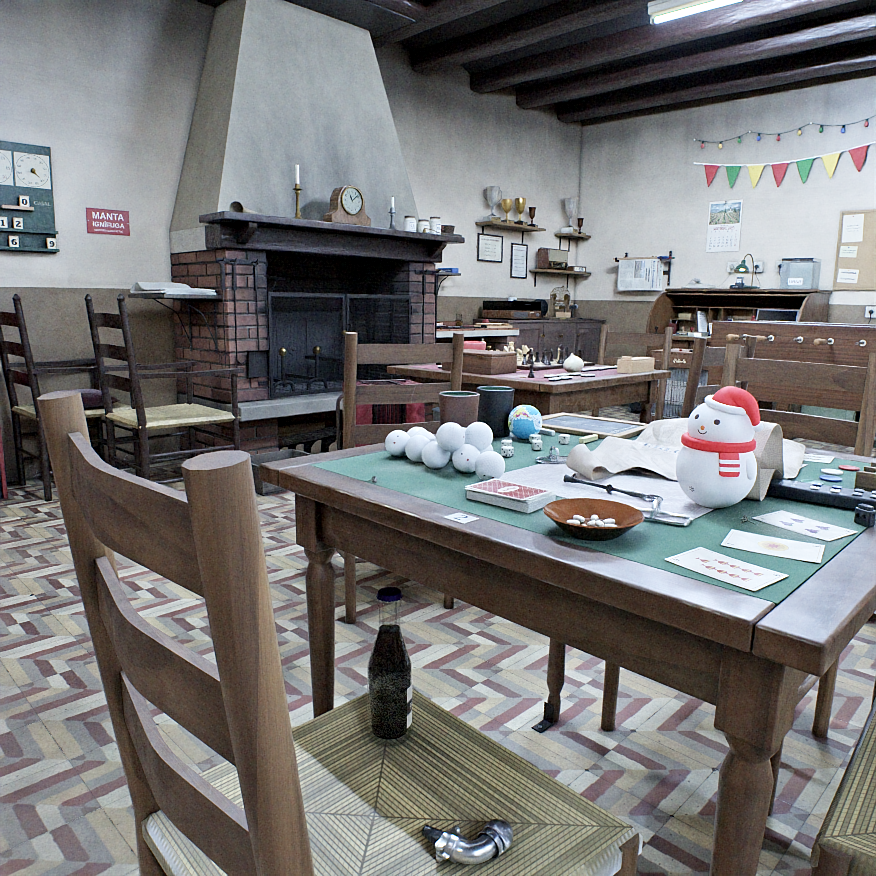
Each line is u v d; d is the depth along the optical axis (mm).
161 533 425
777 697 571
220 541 361
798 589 606
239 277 3777
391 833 696
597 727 1630
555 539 731
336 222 4080
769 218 5780
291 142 4076
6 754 1475
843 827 698
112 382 3228
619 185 6723
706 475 816
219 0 4032
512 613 789
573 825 706
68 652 1925
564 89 5812
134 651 509
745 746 599
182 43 4029
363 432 2046
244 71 3855
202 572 374
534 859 660
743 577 632
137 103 3903
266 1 3953
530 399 2303
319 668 1097
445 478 984
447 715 898
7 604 2218
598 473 1007
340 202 4079
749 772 606
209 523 359
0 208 3489
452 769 794
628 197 6673
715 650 619
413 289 4699
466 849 645
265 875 422
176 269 4136
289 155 4066
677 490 933
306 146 4151
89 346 3920
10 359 3638
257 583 377
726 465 804
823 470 1053
